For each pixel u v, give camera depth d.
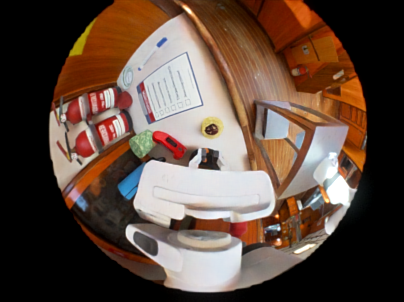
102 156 0.151
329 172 0.110
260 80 0.839
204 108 0.223
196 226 0.319
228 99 0.201
